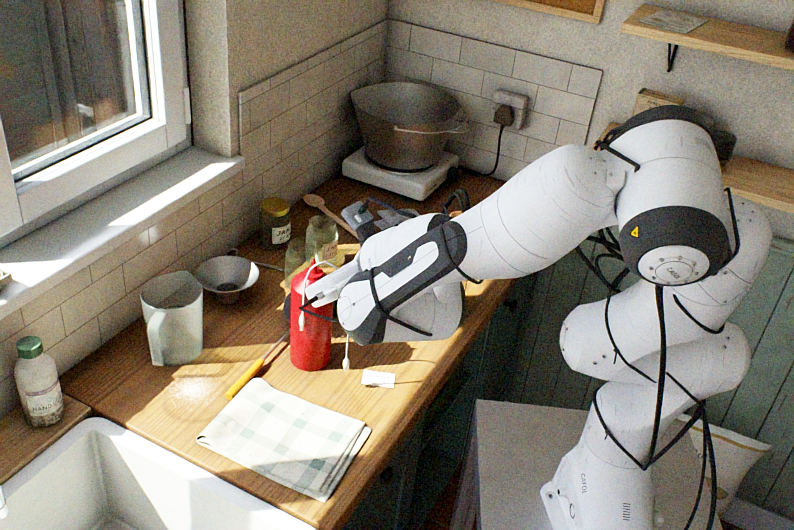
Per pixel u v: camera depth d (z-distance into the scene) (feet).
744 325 6.773
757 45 5.295
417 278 3.152
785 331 6.621
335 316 5.375
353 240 6.200
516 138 6.971
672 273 2.590
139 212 4.903
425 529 7.475
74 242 4.579
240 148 5.632
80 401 4.567
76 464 4.420
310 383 4.827
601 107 6.496
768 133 5.969
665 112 2.825
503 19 6.542
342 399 4.734
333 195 6.764
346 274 3.971
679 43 5.378
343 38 6.450
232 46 5.173
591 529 3.811
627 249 2.634
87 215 4.829
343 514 4.063
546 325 7.778
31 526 4.247
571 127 6.675
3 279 4.078
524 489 4.242
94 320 4.820
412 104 7.154
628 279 7.101
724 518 7.814
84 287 4.641
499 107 6.698
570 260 7.297
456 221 3.085
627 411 3.706
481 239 3.000
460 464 8.173
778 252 6.288
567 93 6.551
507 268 3.021
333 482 4.197
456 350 5.192
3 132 4.128
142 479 4.442
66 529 4.530
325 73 6.325
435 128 6.462
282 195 6.365
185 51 5.294
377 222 6.444
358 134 7.239
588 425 3.908
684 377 3.467
